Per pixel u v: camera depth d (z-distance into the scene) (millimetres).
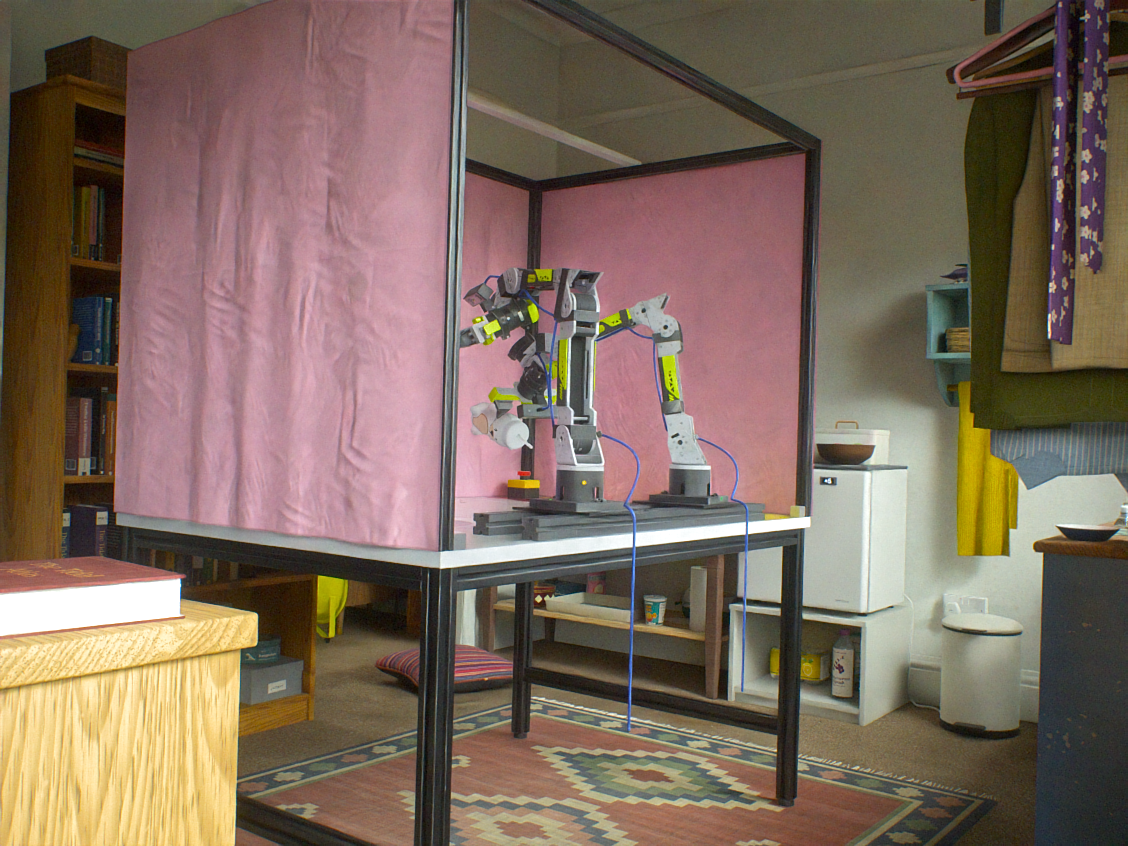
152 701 775
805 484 2732
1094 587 1916
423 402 1713
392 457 1743
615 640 4665
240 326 1998
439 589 1701
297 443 1888
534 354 2522
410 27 1742
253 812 1975
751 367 2878
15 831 697
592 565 2023
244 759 2996
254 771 2895
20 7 2955
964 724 3435
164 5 3309
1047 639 1960
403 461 1733
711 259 2957
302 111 1899
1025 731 3541
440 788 1724
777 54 4294
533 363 2510
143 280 2196
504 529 2004
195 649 792
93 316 2837
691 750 3192
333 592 4666
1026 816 2720
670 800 2745
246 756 3024
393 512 1740
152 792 777
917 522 3928
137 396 2201
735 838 2495
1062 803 1939
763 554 3774
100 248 2829
